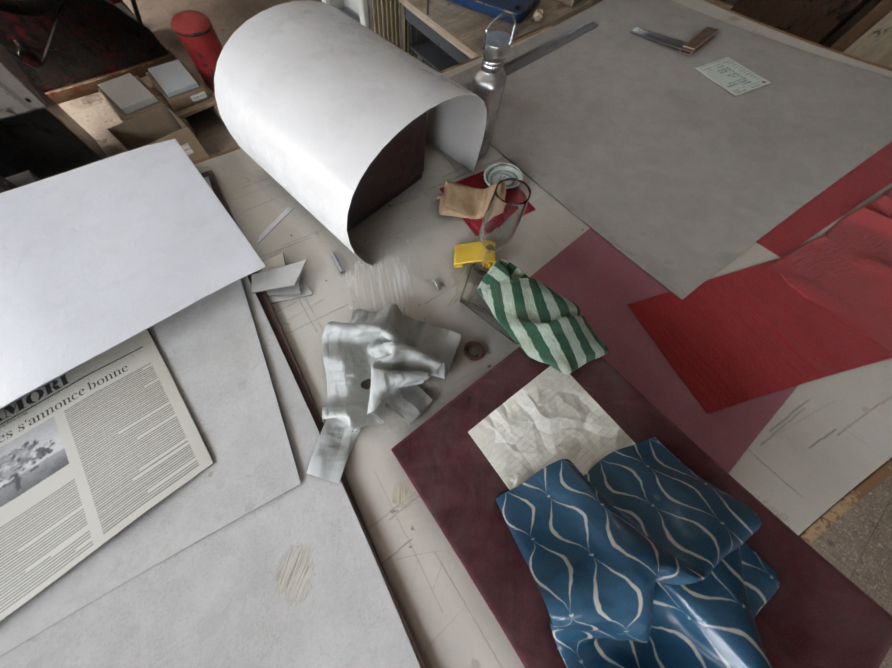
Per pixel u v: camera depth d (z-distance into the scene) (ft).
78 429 1.563
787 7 5.951
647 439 1.212
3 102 4.694
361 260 1.921
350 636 1.266
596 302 1.936
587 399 1.276
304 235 2.168
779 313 1.894
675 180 2.349
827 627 1.013
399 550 1.410
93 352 1.576
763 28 3.117
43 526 1.409
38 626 1.304
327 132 1.545
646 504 1.005
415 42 4.314
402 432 1.618
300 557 1.369
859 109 2.596
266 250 2.114
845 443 1.611
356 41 1.794
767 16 6.123
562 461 1.109
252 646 1.260
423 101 1.546
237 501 1.449
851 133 2.493
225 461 1.520
